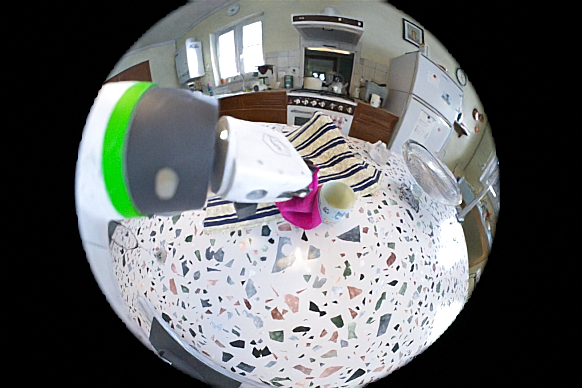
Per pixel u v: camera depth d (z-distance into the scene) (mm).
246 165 82
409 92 426
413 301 106
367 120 801
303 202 259
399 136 696
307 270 218
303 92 897
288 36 665
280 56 909
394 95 645
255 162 88
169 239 234
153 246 204
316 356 75
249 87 1281
